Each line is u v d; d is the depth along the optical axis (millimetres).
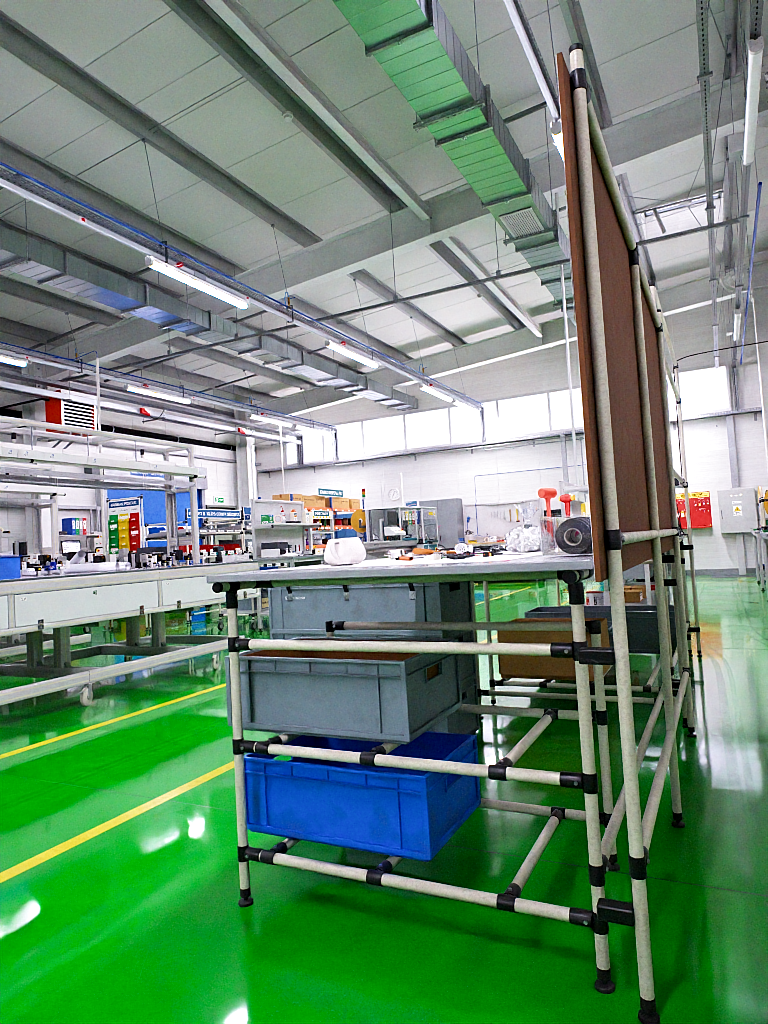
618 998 1414
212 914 1837
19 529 12166
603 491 1401
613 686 3611
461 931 1689
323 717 1880
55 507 7196
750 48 4233
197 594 5502
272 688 1960
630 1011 1374
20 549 9267
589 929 1666
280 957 1625
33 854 2284
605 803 1964
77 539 13240
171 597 5243
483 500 15582
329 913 1808
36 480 5247
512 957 1573
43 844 2360
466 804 1989
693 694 3942
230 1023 1407
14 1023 1445
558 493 14809
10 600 4067
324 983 1518
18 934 1793
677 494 13709
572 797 2507
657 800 1665
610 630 4261
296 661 1925
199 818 2513
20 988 1564
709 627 6508
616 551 1384
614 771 2753
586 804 1465
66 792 2882
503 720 3619
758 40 4214
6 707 4693
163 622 5728
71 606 4441
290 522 8659
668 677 2230
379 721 1792
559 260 8018
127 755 3375
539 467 15010
